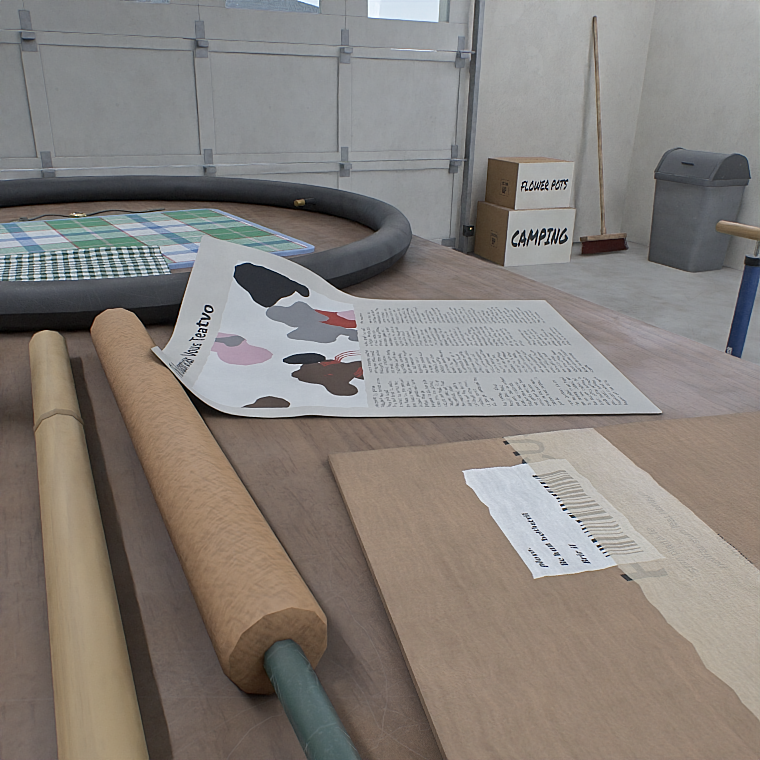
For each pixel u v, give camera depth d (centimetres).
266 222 87.1
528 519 27.7
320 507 28.8
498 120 400.5
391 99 364.2
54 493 25.9
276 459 32.4
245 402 37.9
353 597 23.8
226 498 23.7
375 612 23.1
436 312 53.8
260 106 336.9
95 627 19.6
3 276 57.4
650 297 338.2
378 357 44.6
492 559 25.3
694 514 28.3
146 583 24.2
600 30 408.9
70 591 20.9
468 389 40.2
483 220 404.9
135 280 48.1
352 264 58.0
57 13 288.3
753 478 31.0
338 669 20.8
